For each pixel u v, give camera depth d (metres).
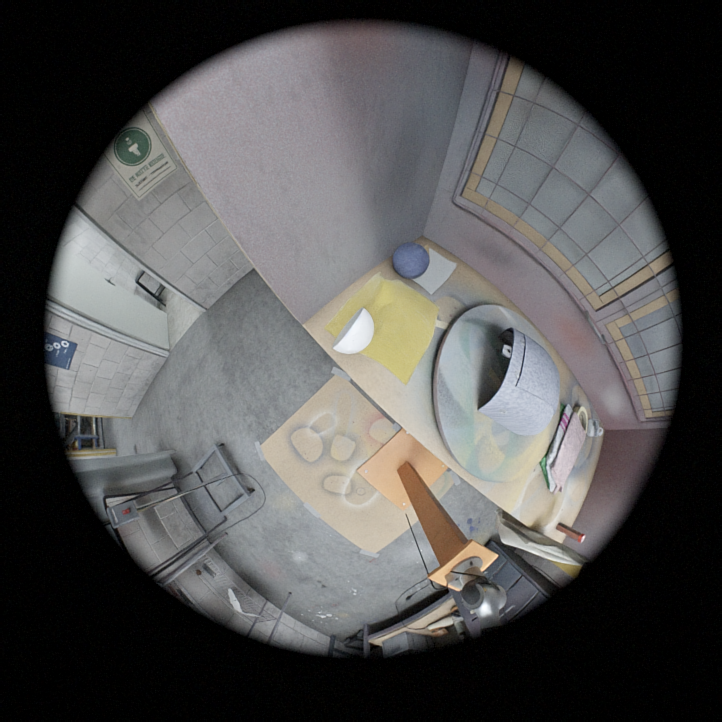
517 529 0.155
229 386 1.088
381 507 0.765
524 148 0.101
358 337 0.257
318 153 0.112
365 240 0.305
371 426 0.997
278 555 0.533
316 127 0.084
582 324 0.207
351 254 0.308
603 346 0.163
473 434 0.233
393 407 0.288
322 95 0.054
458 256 0.439
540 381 0.170
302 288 0.275
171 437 0.840
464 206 0.297
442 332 0.344
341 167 0.145
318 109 0.066
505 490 0.196
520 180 0.158
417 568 0.495
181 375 1.102
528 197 0.171
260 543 0.565
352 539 0.651
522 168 0.135
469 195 0.273
